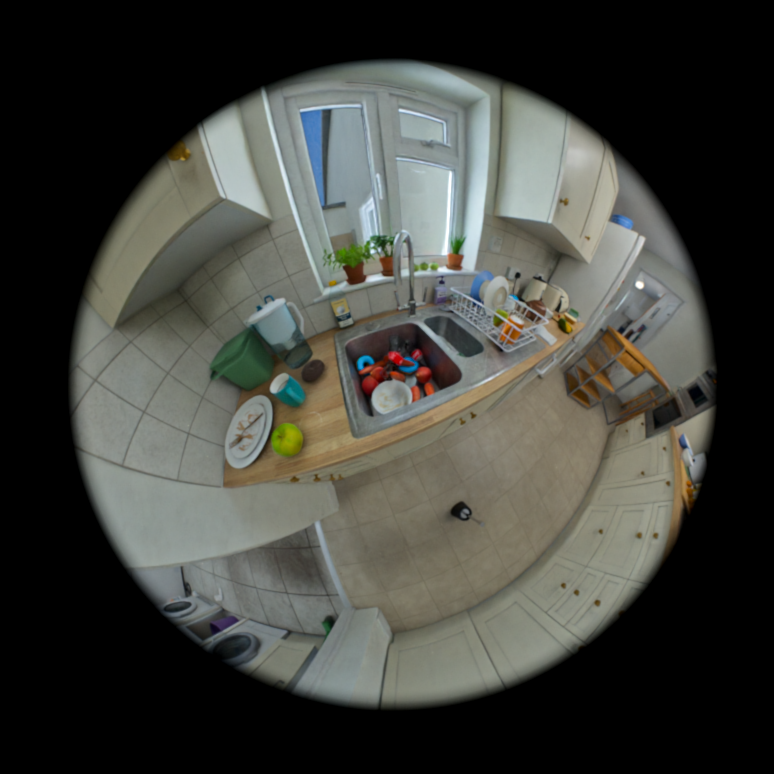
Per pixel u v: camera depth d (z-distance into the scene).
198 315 0.251
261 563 0.440
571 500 0.518
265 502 0.357
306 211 0.282
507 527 0.603
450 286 0.666
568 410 1.022
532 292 0.621
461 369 0.407
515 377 0.374
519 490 0.749
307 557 0.572
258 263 0.282
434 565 0.542
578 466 0.660
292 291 0.423
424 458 1.049
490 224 0.391
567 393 1.131
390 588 0.448
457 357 0.438
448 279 0.627
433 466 1.002
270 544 0.582
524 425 1.061
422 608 0.317
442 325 0.653
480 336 0.508
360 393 0.480
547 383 1.286
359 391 0.476
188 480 0.125
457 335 0.591
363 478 0.992
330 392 0.404
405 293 0.629
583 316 0.606
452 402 0.349
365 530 0.745
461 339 0.575
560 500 0.566
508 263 0.603
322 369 0.436
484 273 0.477
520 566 0.366
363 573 0.529
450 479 0.923
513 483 0.796
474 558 0.520
